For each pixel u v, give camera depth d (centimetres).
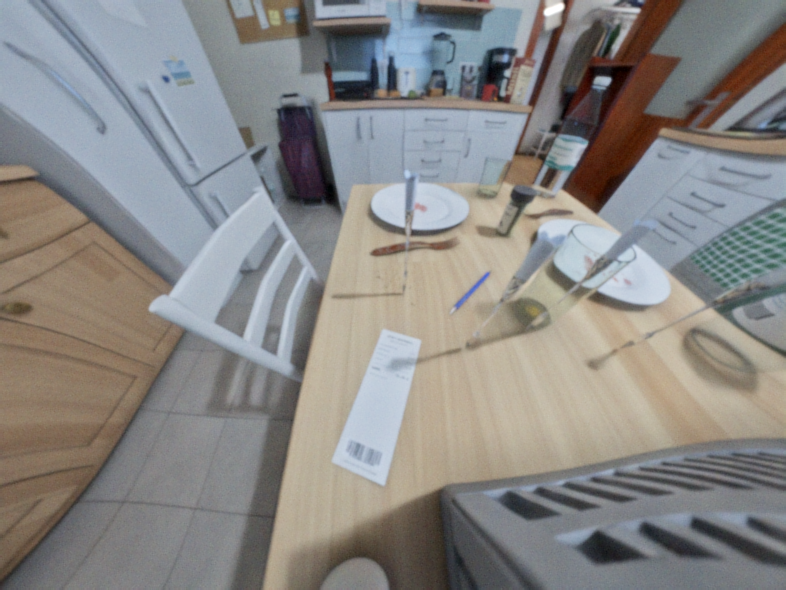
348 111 127.9
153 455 66.6
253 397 84.5
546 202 54.1
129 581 46.5
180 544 51.2
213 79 91.6
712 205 85.1
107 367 64.4
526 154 349.3
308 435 19.0
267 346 101.6
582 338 25.7
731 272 76.2
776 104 80.2
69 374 54.1
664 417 18.5
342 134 138.8
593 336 25.8
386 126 136.1
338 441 18.7
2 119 41.4
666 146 99.2
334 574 11.1
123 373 69.6
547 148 314.2
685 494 8.2
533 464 17.0
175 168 81.0
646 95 113.3
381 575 11.0
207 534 53.3
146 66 60.9
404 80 131.9
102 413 61.2
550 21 389.8
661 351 23.7
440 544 13.6
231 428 75.8
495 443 18.3
